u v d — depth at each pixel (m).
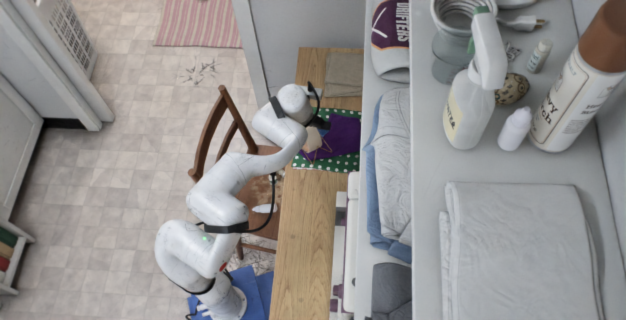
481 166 0.760
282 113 1.288
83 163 2.633
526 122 0.702
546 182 0.744
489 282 0.674
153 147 2.658
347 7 1.824
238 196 2.019
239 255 2.304
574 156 0.761
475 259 0.678
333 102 1.844
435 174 0.757
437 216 0.728
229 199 1.171
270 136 1.296
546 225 0.693
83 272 2.375
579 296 0.665
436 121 0.797
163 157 2.629
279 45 2.029
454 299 0.668
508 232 0.687
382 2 1.310
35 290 2.346
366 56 1.297
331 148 1.749
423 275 0.691
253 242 2.406
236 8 1.850
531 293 0.668
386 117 1.087
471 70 0.650
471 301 0.666
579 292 0.668
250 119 2.709
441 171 0.759
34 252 2.429
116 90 2.829
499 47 0.609
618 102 0.722
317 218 1.649
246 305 1.719
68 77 2.397
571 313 0.655
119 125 2.727
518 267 0.676
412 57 0.854
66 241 2.447
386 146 1.070
